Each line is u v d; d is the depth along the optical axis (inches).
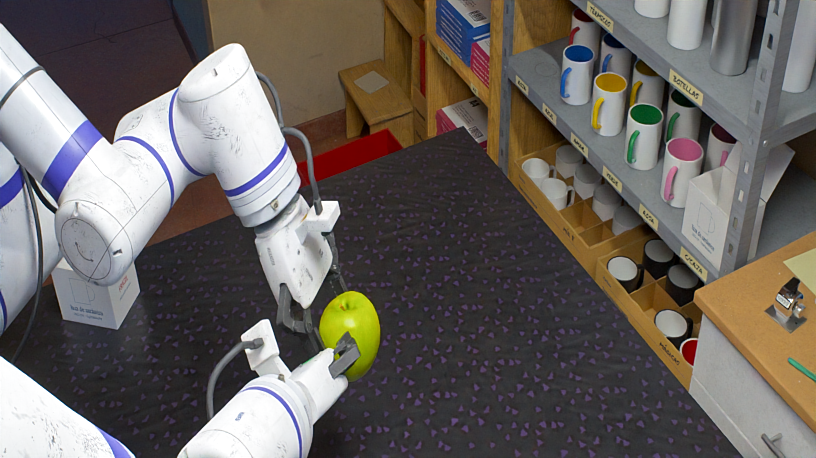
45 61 169.54
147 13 182.36
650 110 78.91
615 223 90.07
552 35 98.11
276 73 138.76
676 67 67.86
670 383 60.70
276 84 139.58
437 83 114.52
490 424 58.72
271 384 37.70
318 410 39.70
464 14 104.49
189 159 44.13
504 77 93.99
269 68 137.80
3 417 14.54
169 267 70.92
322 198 76.66
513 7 91.29
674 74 68.07
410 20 132.82
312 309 66.98
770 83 59.01
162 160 43.47
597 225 91.46
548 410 59.39
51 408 16.08
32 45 174.25
